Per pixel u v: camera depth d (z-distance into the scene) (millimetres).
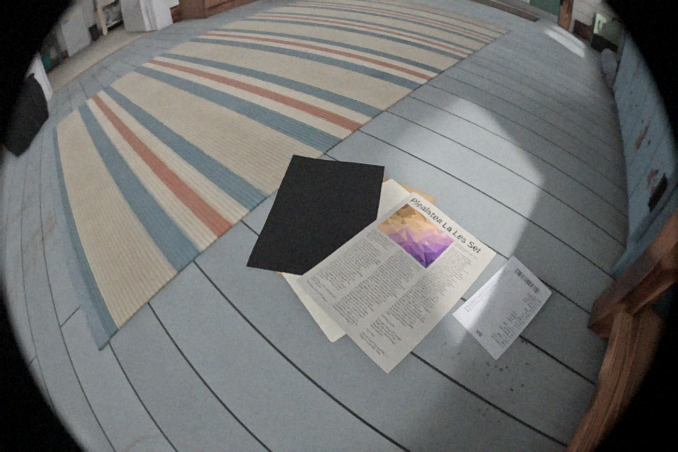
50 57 2203
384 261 375
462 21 1158
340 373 296
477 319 322
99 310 331
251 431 253
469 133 549
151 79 859
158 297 354
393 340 315
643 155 301
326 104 616
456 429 244
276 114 601
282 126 570
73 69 1595
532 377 267
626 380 177
